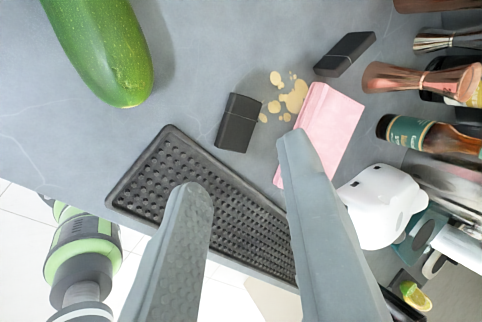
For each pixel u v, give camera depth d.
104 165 0.209
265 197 0.304
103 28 0.134
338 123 0.313
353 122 0.326
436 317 0.820
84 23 0.131
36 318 1.128
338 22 0.271
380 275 0.612
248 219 0.303
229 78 0.234
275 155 0.298
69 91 0.179
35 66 0.165
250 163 0.284
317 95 0.279
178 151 0.232
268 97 0.263
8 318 1.068
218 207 0.278
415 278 0.766
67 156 0.193
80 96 0.183
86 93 0.184
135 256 1.260
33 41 0.160
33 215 0.970
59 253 0.499
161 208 0.241
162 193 0.240
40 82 0.169
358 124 0.353
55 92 0.175
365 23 0.291
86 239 0.524
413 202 0.379
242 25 0.222
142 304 0.070
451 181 0.384
